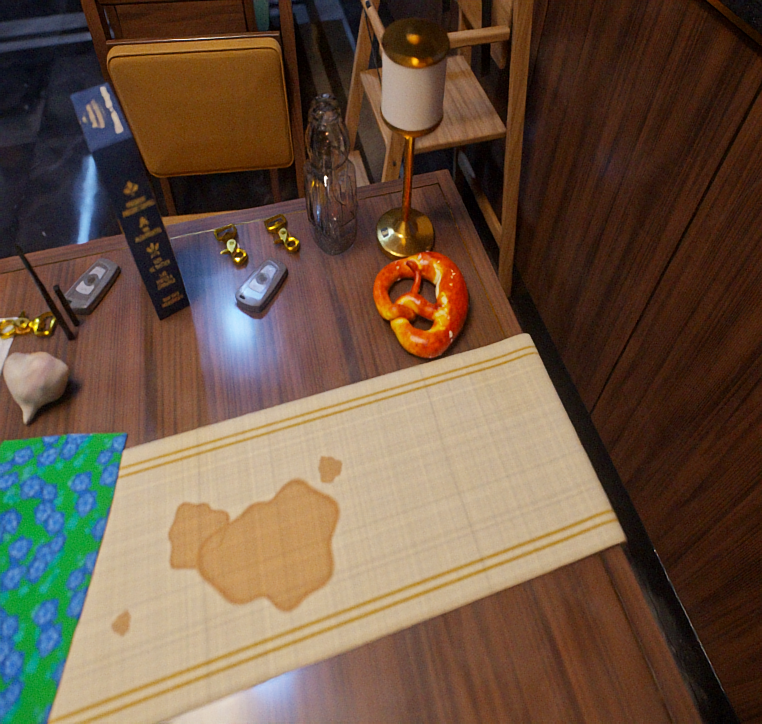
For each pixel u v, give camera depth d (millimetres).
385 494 549
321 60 2538
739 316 875
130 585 496
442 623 485
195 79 996
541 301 1542
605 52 1096
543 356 1581
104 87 560
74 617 478
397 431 589
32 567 501
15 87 2357
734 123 826
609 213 1167
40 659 459
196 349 645
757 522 906
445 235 764
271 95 1046
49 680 451
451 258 739
